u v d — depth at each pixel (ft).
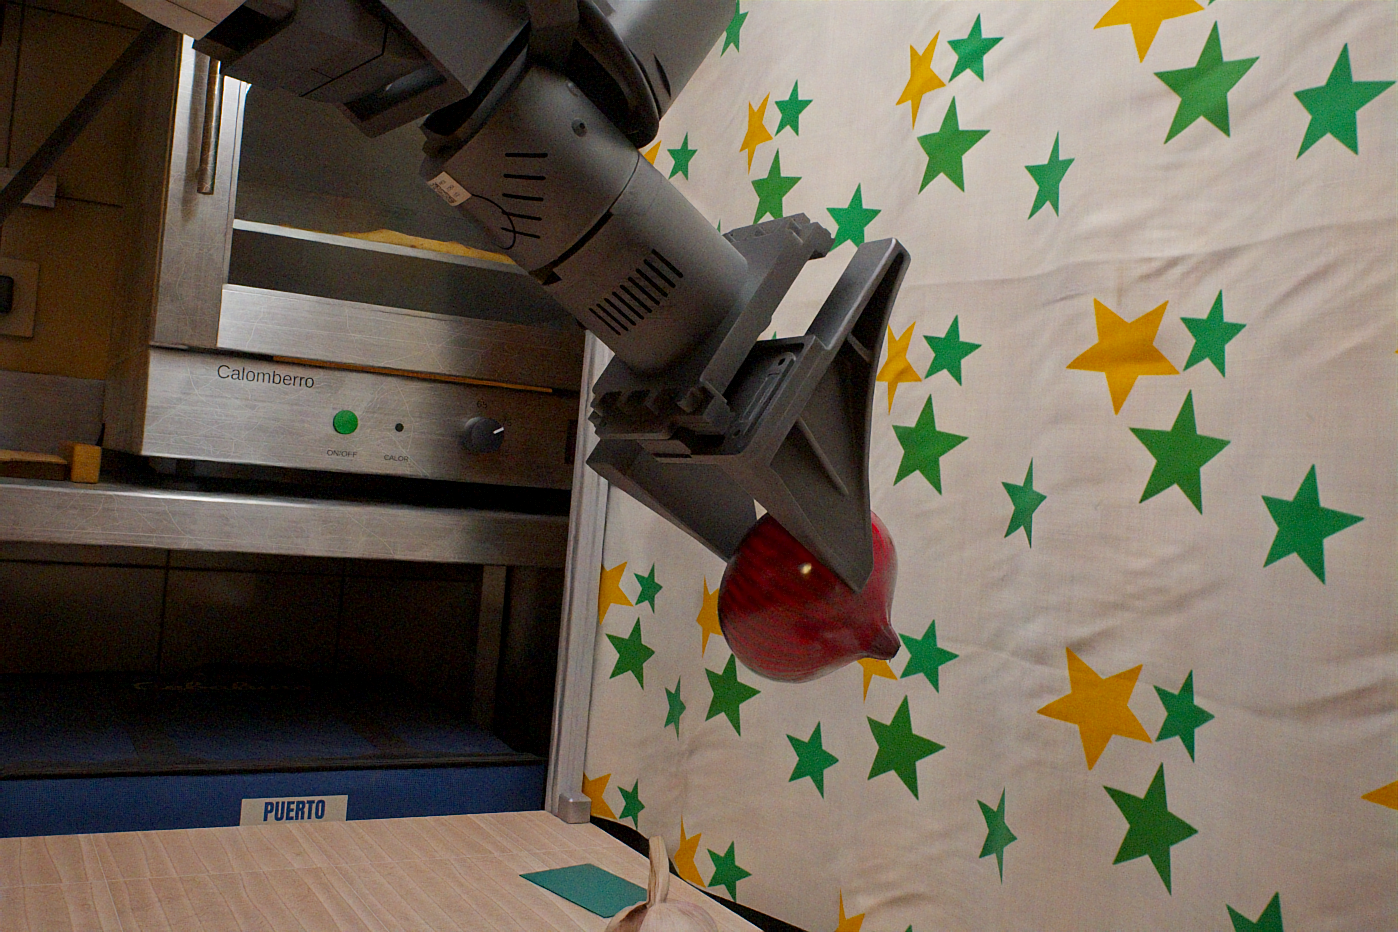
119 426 3.822
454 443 3.620
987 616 2.063
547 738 4.858
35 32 4.644
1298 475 1.543
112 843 2.564
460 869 2.598
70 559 4.743
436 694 5.408
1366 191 1.502
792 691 2.472
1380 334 1.476
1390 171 1.482
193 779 3.354
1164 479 1.779
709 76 2.969
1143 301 1.822
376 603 5.281
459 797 3.698
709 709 2.634
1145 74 1.841
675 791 2.807
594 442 3.080
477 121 1.326
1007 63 2.105
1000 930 1.930
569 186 1.356
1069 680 1.856
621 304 1.429
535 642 5.043
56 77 4.680
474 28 1.244
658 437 1.448
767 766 2.506
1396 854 1.419
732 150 2.838
